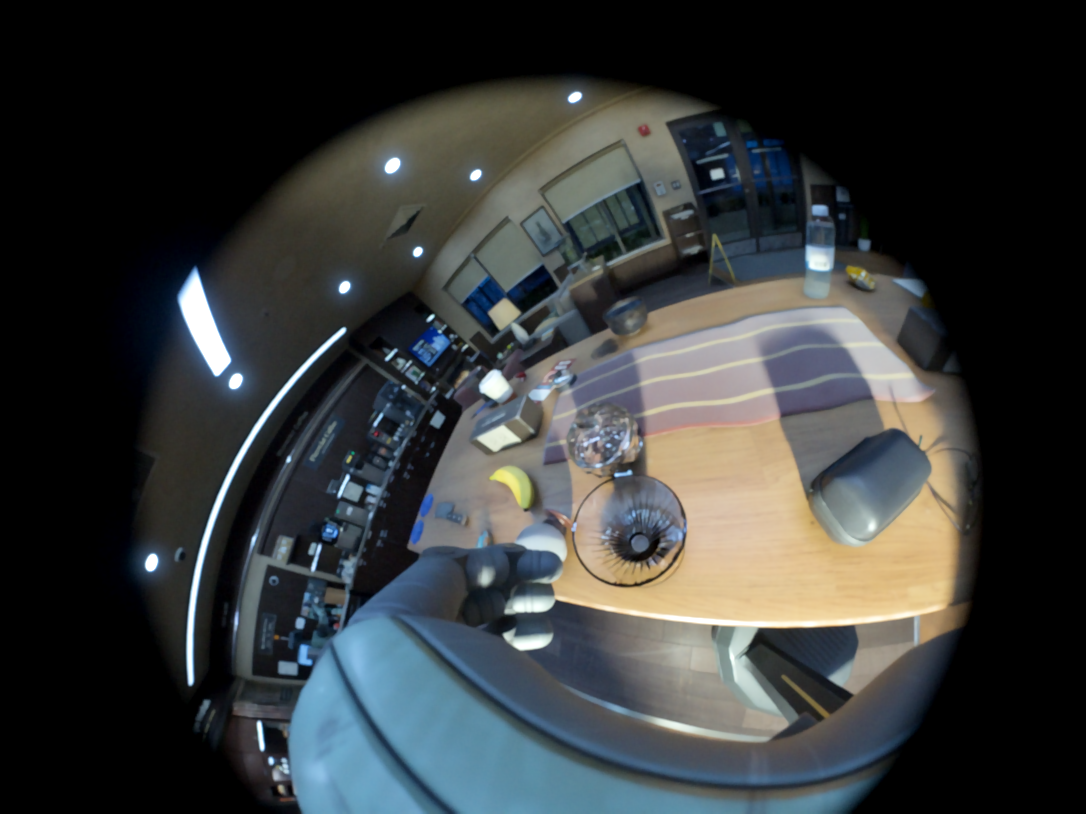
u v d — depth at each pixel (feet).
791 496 0.525
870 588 0.245
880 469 0.210
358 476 7.846
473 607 0.275
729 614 0.533
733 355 0.845
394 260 4.635
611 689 2.768
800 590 0.413
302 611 5.131
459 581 0.201
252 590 3.505
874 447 0.234
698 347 1.013
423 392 10.661
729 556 0.608
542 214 5.085
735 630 1.703
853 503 0.271
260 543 4.074
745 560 0.568
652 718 2.198
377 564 7.232
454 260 7.211
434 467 9.991
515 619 0.343
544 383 1.938
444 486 2.390
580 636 3.513
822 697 0.380
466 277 8.424
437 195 2.694
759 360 0.737
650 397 1.093
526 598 0.326
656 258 6.253
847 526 0.297
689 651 2.424
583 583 0.908
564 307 5.900
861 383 0.352
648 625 2.957
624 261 6.830
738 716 1.563
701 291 5.248
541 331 6.642
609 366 1.440
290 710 2.641
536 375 2.170
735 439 0.731
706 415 0.842
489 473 1.811
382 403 8.138
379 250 3.395
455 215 4.581
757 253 4.048
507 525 1.376
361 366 7.776
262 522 4.281
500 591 0.320
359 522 7.118
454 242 6.221
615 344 1.548
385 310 7.630
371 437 8.037
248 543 3.654
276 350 2.584
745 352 0.802
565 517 0.954
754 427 0.689
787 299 0.672
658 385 1.093
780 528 0.523
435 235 5.138
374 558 7.158
